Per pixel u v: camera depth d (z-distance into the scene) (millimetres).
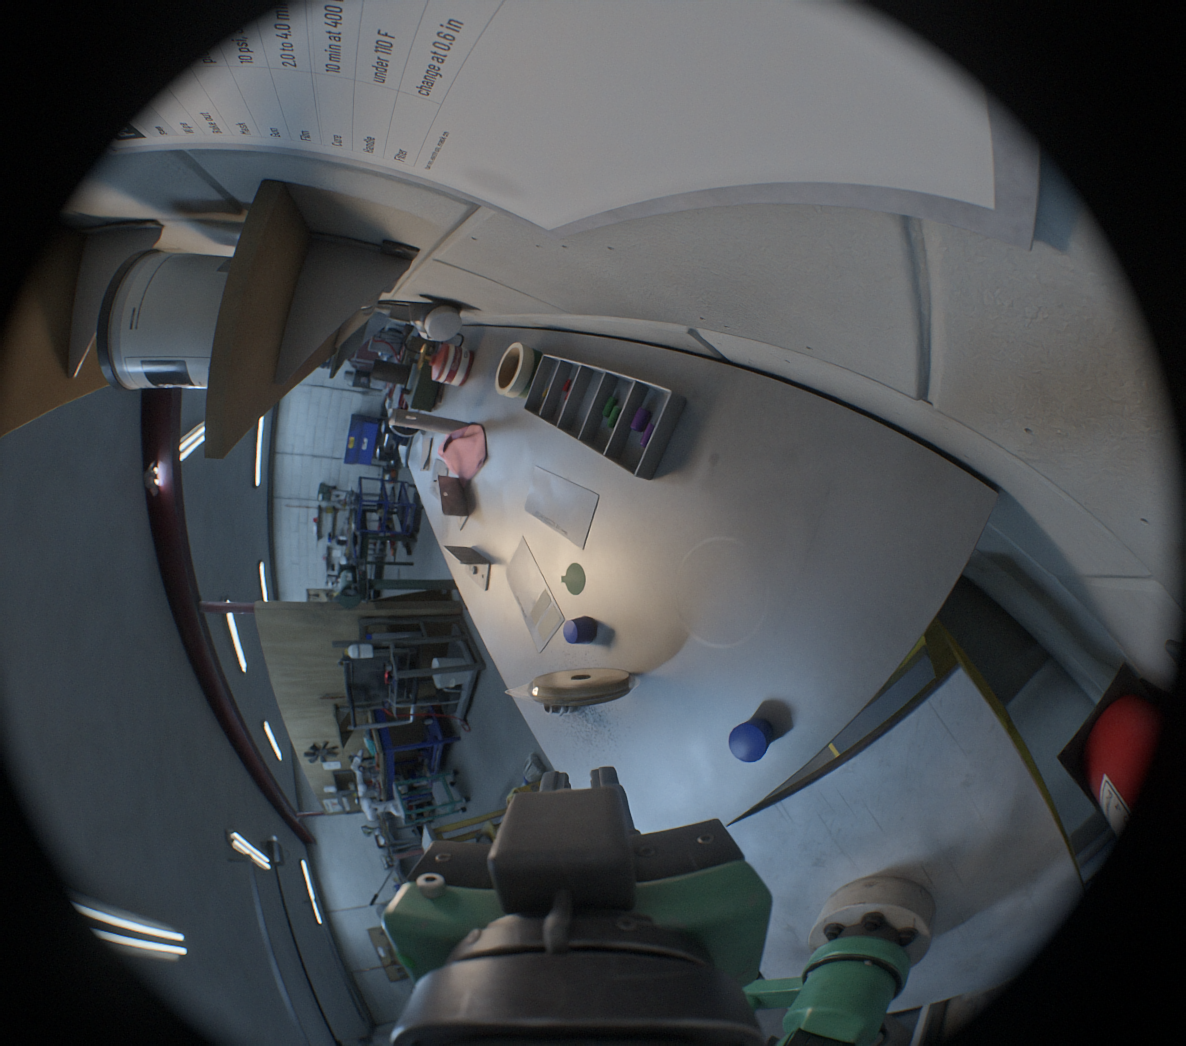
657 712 361
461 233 195
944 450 160
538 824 56
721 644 309
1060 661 268
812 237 76
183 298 112
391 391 2275
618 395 424
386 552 6939
